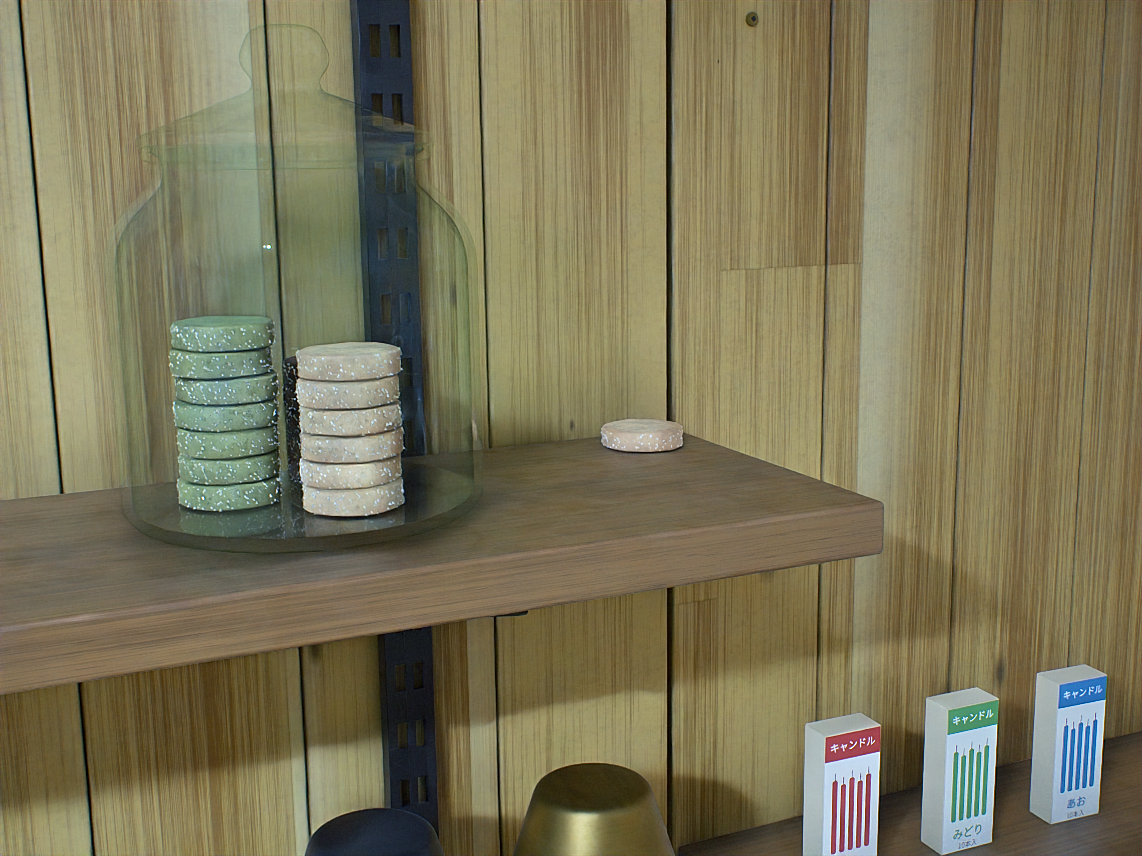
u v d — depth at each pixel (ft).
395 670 2.382
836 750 2.506
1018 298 2.856
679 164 2.469
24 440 2.062
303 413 1.786
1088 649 3.117
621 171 2.403
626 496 1.989
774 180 2.559
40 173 2.009
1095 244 2.921
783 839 2.736
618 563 1.773
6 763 2.130
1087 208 2.894
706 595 2.651
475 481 2.094
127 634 1.522
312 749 2.341
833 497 1.967
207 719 2.254
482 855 2.517
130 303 2.093
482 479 2.107
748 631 2.708
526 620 2.474
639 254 2.446
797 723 2.798
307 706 2.325
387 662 2.330
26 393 2.052
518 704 2.496
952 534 2.888
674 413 2.553
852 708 2.853
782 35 2.514
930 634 2.909
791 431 2.670
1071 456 2.994
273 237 2.168
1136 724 3.226
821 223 2.619
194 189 2.104
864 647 2.839
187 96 2.077
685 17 2.425
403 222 2.213
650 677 2.607
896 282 2.717
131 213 2.072
